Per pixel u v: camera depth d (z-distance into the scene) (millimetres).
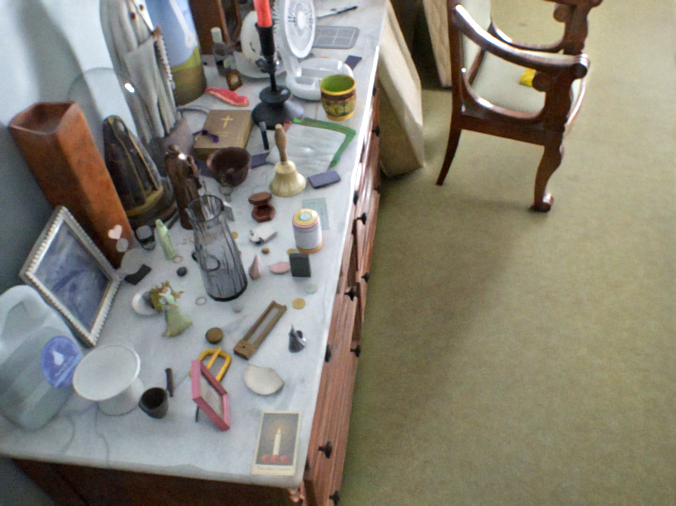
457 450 1775
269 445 954
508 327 2058
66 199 1100
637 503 1644
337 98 1477
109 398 945
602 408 1838
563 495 1670
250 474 925
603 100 2920
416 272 2249
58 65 1180
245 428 977
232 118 1500
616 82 3017
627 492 1665
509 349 1999
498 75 2365
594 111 2864
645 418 1808
